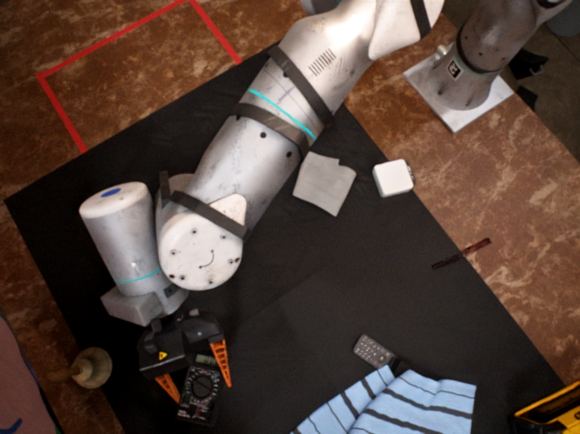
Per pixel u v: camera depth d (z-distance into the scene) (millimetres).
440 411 837
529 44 2116
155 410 839
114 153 985
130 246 570
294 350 871
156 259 596
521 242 935
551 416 748
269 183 491
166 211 520
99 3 1099
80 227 937
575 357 870
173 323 648
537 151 994
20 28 1077
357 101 1025
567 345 877
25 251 923
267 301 897
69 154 985
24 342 872
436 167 981
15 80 1037
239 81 1037
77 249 924
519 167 982
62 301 894
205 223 468
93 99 1023
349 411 836
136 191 571
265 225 941
